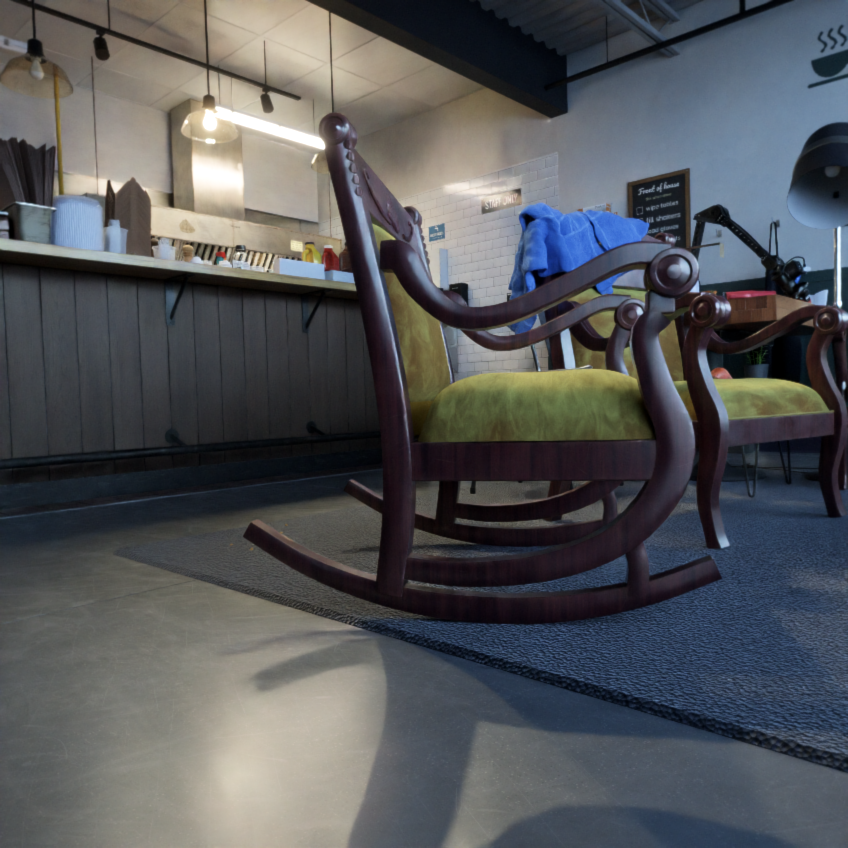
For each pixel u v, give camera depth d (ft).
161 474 11.401
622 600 4.033
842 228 14.025
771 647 3.675
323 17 15.887
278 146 23.638
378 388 4.208
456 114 20.470
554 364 7.281
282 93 17.170
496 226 19.697
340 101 20.404
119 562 6.267
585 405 4.108
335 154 4.193
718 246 15.659
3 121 17.669
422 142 21.406
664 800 2.403
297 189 24.213
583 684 3.296
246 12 15.593
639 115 16.746
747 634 3.879
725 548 5.969
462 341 20.719
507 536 6.275
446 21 14.628
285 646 4.010
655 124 16.494
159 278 11.300
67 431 10.324
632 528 3.993
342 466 14.158
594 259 3.950
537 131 18.659
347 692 3.359
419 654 3.827
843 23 13.847
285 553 4.386
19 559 6.508
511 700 3.220
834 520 7.064
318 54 17.584
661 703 3.056
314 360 13.599
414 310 4.795
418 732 2.939
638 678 3.328
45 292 10.096
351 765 2.690
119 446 10.878
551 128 18.370
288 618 4.523
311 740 2.896
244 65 18.051
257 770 2.673
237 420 12.380
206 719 3.115
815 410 6.959
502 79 16.026
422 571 4.222
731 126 15.353
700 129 15.802
